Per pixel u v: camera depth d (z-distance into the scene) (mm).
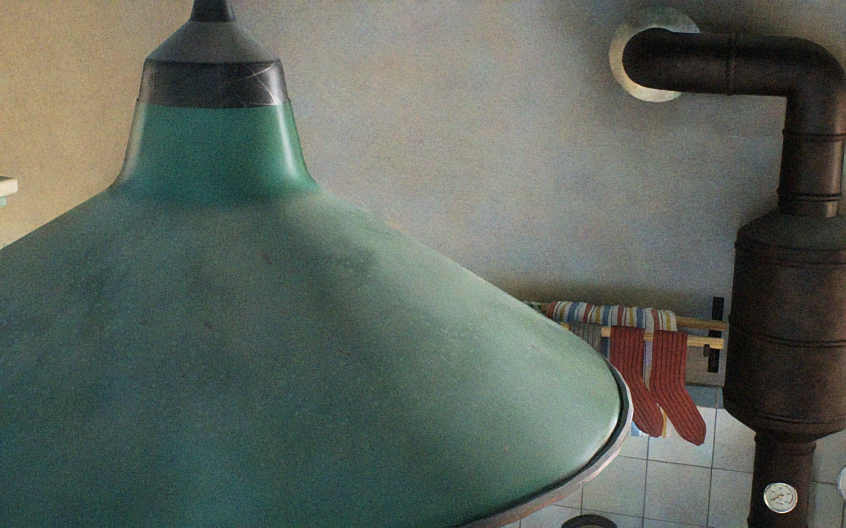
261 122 421
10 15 2205
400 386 375
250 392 358
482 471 361
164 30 2744
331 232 422
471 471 360
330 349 377
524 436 381
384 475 348
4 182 1669
